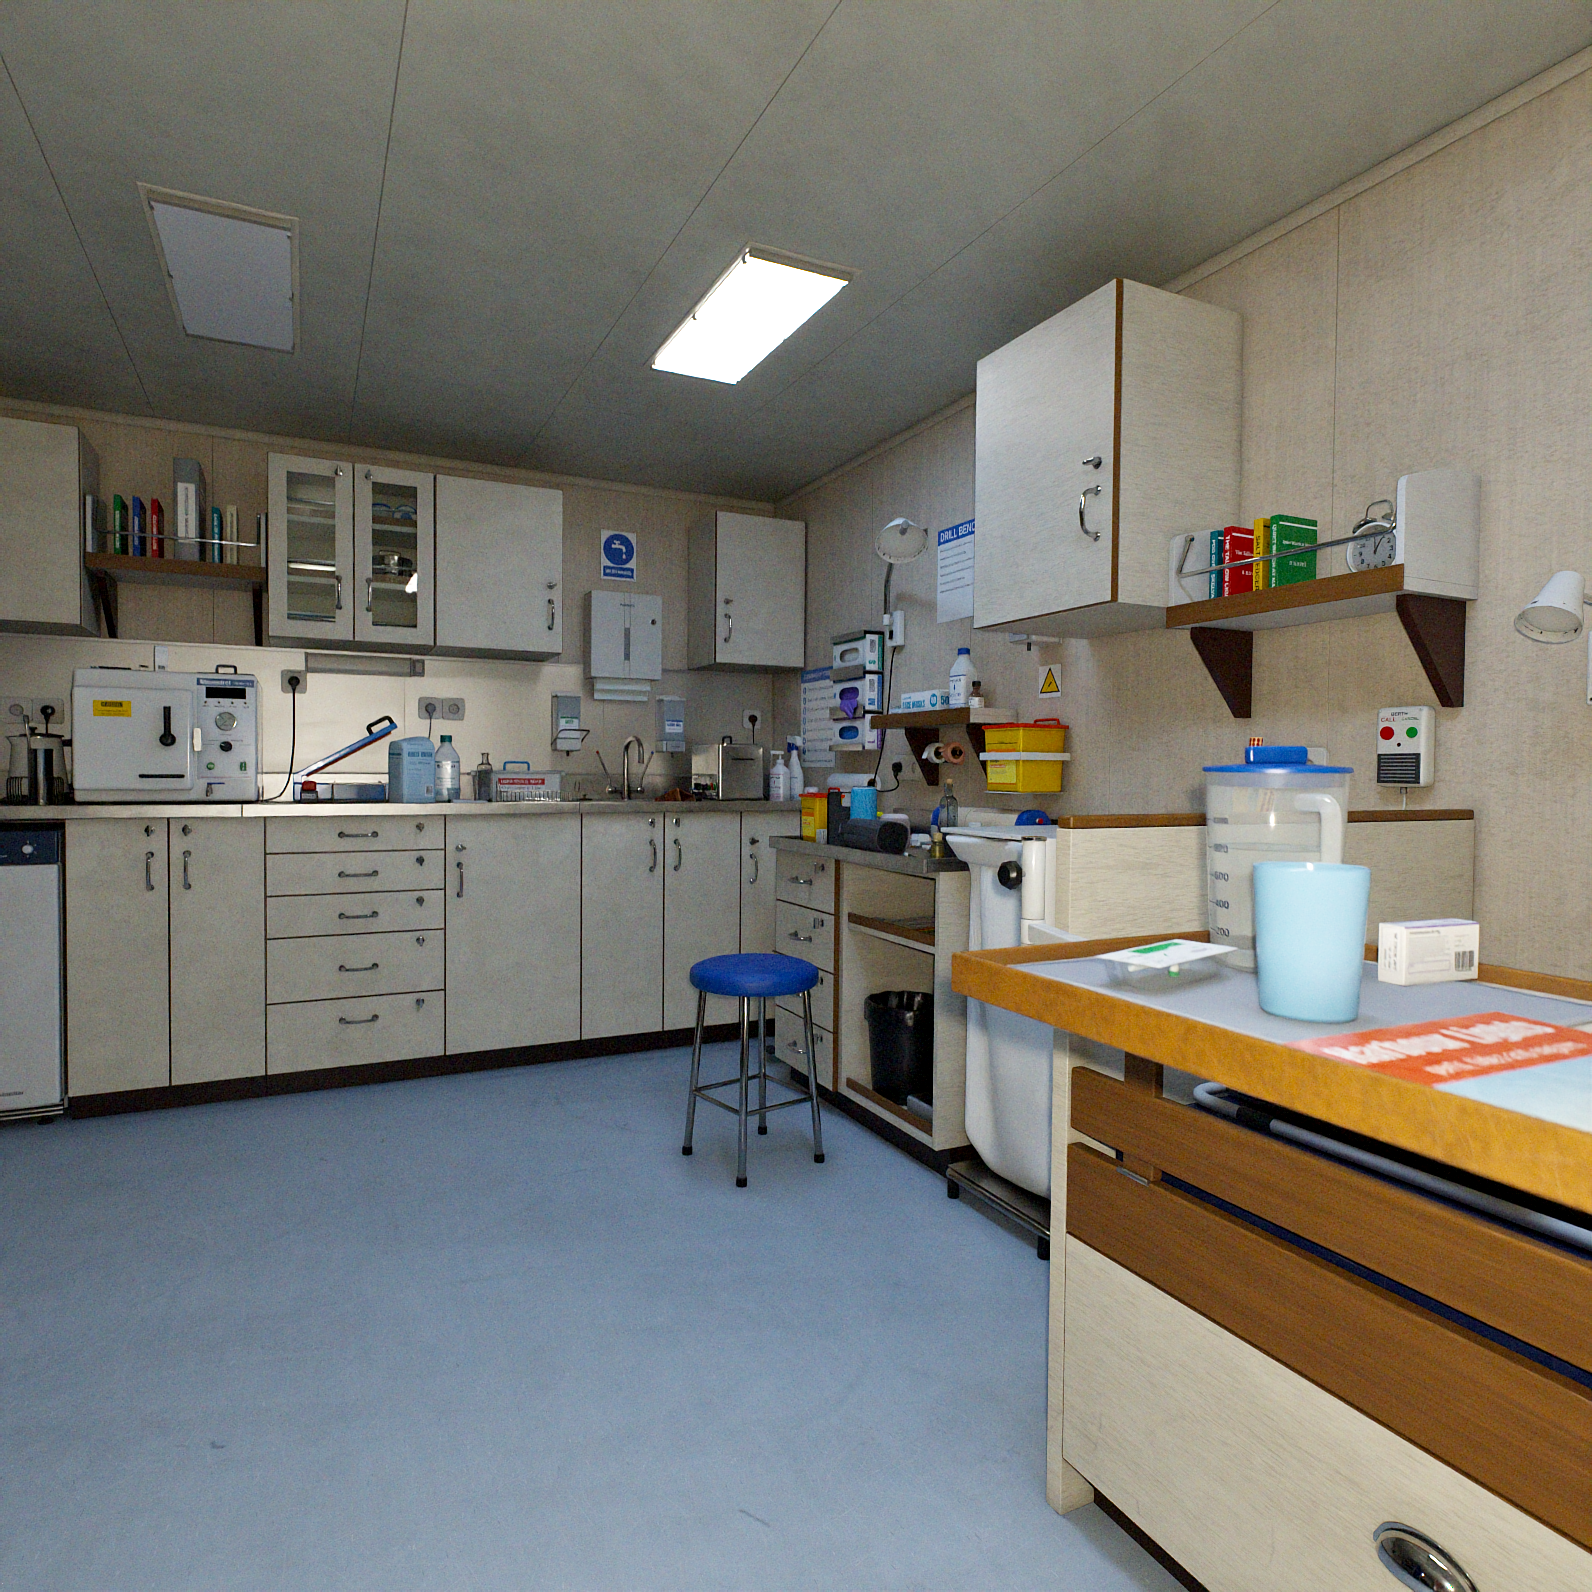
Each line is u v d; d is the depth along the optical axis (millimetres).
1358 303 1938
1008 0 1502
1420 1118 484
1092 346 2078
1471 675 1753
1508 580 1699
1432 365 1812
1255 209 2053
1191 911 1443
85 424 3259
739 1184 2430
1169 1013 628
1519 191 1681
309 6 1526
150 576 3205
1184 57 1619
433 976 3216
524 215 2098
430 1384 1644
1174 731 2352
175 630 3385
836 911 2893
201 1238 2144
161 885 2881
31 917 2731
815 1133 2585
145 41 1603
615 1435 1522
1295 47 1594
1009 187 1983
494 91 1714
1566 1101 489
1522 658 1679
